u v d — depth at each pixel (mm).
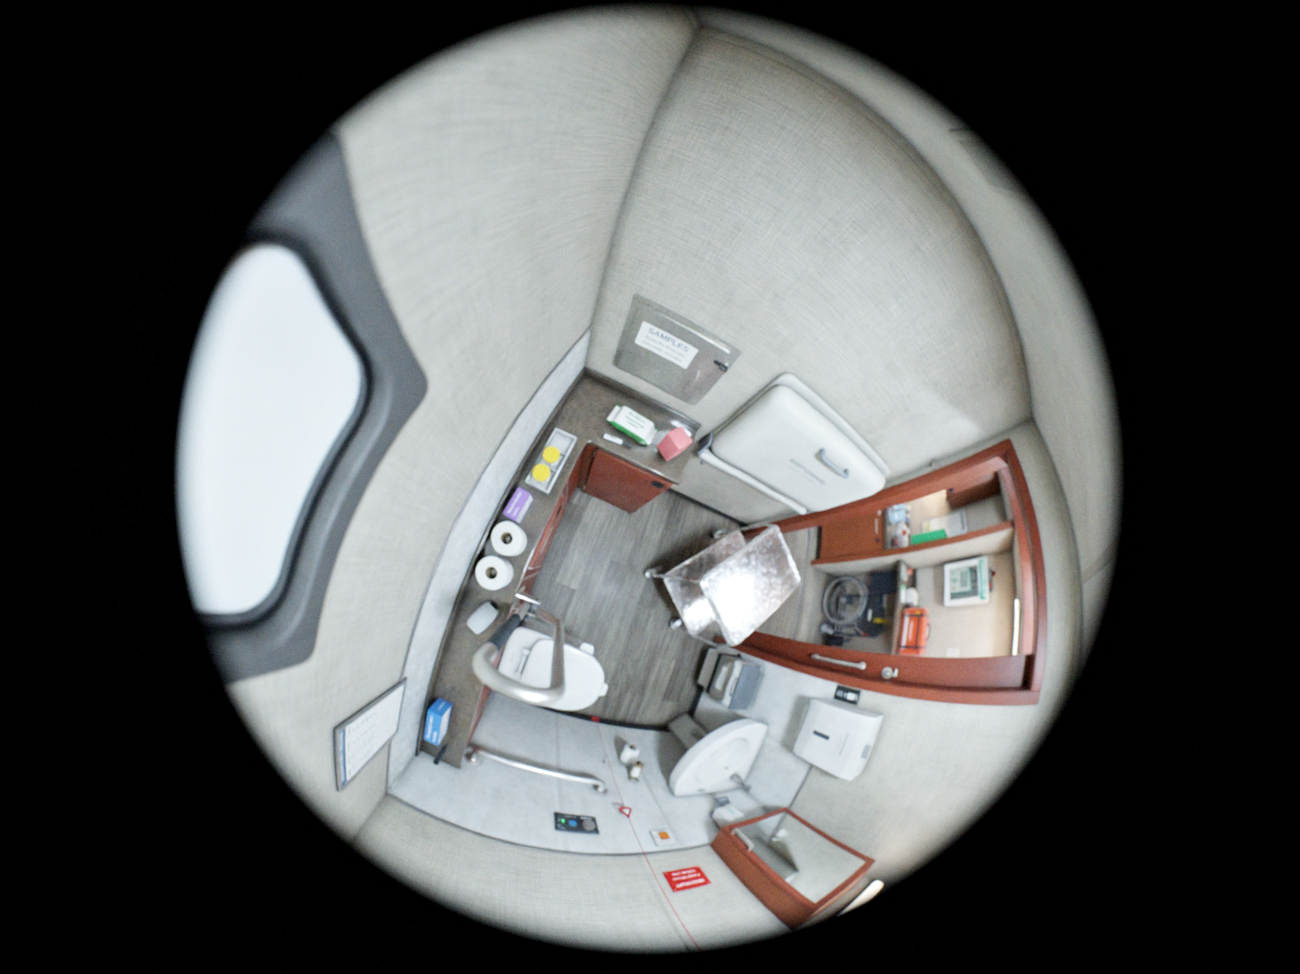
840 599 2021
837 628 1915
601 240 494
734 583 1127
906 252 264
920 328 395
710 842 312
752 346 741
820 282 465
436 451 353
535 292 404
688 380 958
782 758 675
